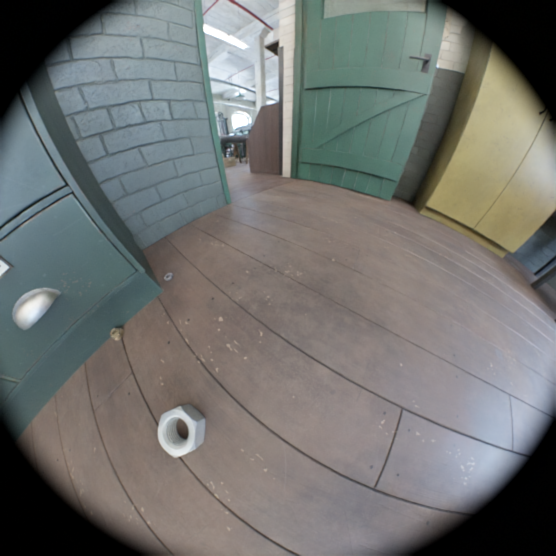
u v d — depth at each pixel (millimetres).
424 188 771
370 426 127
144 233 430
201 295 306
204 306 285
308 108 730
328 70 462
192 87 268
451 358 165
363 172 874
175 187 455
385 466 80
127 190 313
